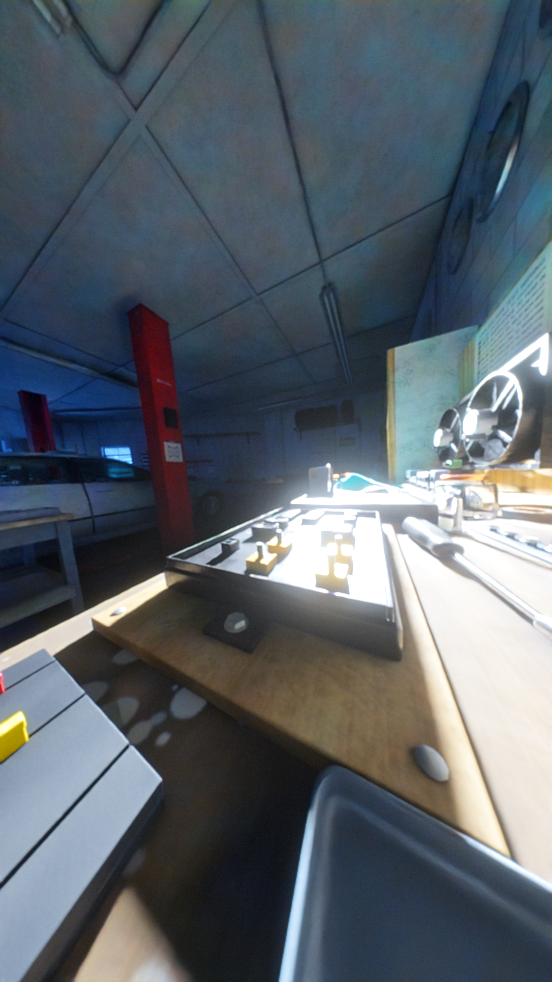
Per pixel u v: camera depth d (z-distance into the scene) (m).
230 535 0.239
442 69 0.941
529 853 0.051
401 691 0.082
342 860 0.051
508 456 0.517
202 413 5.799
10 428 4.711
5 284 1.837
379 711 0.075
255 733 0.078
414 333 2.620
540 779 0.063
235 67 0.912
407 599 0.139
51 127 1.042
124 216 1.406
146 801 0.057
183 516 2.166
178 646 0.109
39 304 2.056
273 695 0.083
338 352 3.076
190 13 0.802
